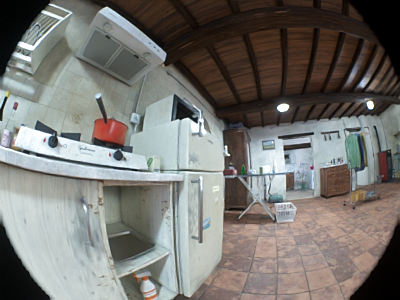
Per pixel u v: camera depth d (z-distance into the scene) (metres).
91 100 0.616
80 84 0.517
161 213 0.534
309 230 1.011
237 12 0.685
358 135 0.973
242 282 0.537
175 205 0.567
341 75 0.959
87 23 0.367
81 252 0.145
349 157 1.165
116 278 0.200
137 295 0.302
